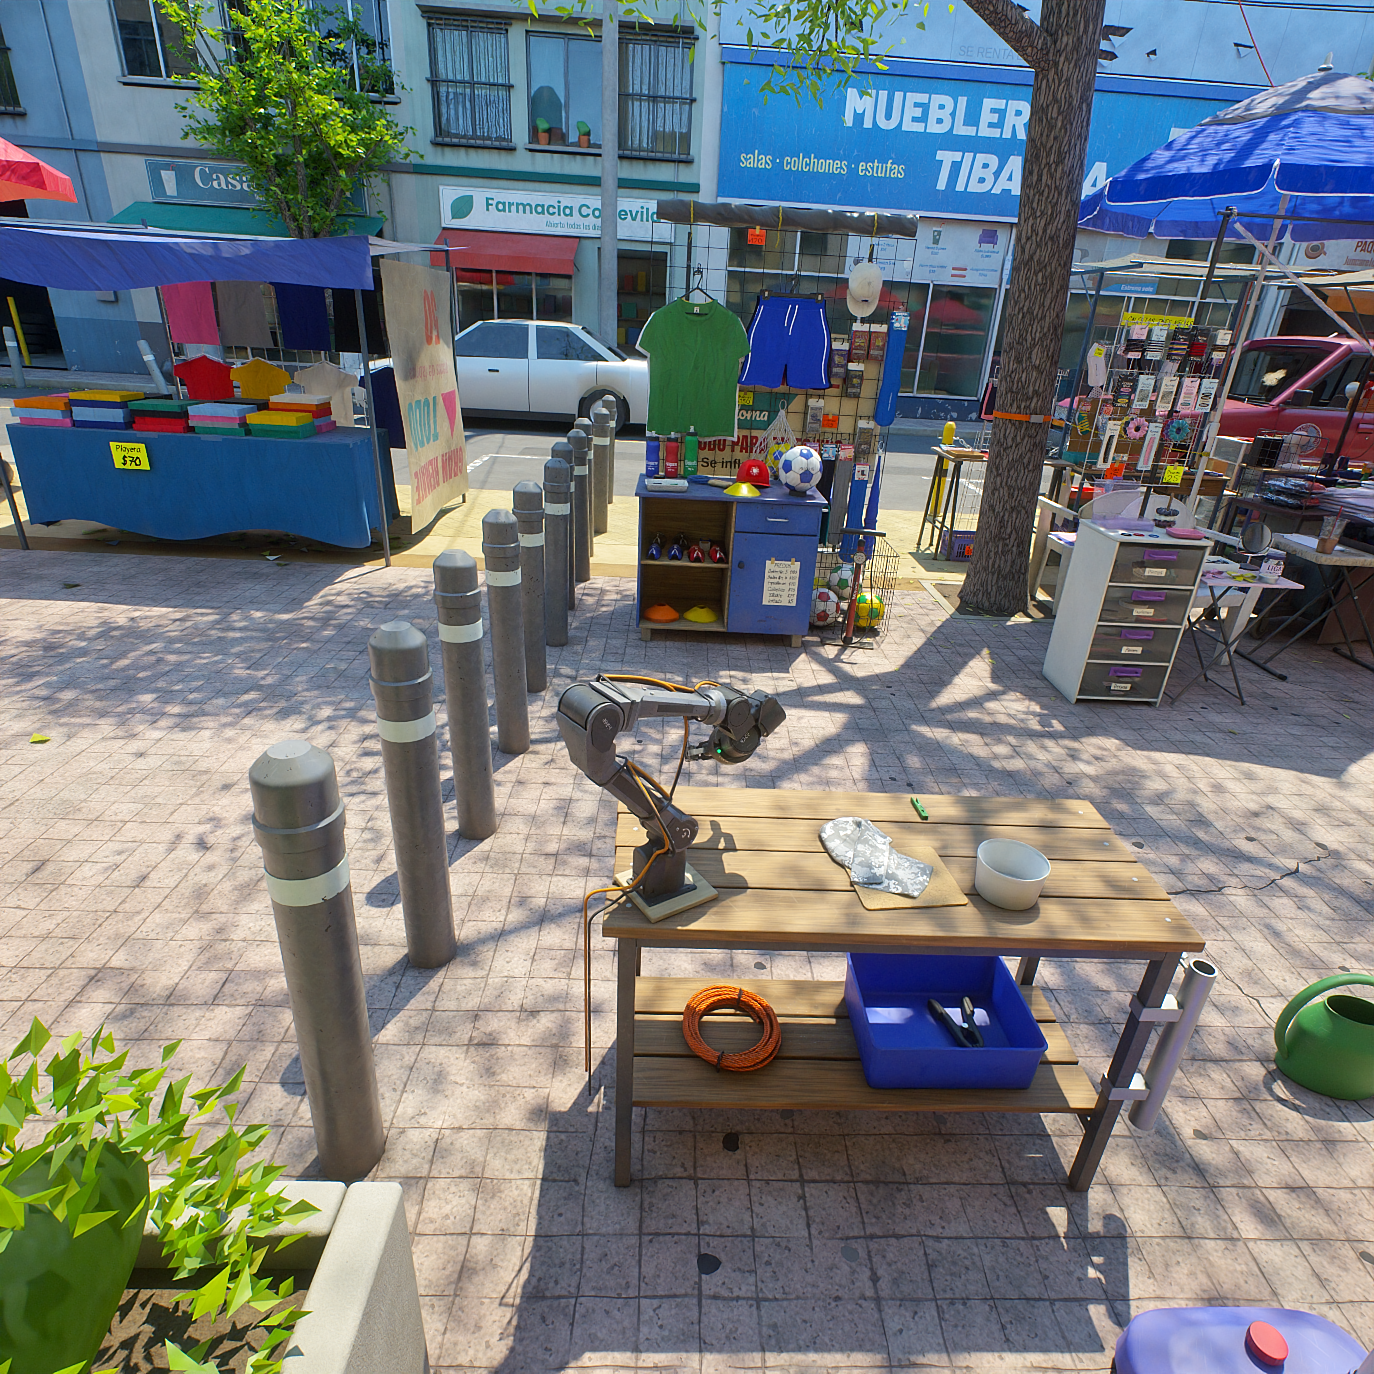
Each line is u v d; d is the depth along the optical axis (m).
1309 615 4.708
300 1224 0.976
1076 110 3.911
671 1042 1.659
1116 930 1.340
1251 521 5.956
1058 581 4.955
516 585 2.820
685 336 4.256
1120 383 3.569
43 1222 0.708
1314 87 3.613
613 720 1.103
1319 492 4.618
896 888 1.390
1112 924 1.354
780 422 4.497
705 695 1.275
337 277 4.316
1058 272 4.236
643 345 4.260
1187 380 3.587
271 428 4.837
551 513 3.820
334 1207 0.999
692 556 4.067
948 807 1.660
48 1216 0.714
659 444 4.211
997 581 4.990
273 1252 0.956
